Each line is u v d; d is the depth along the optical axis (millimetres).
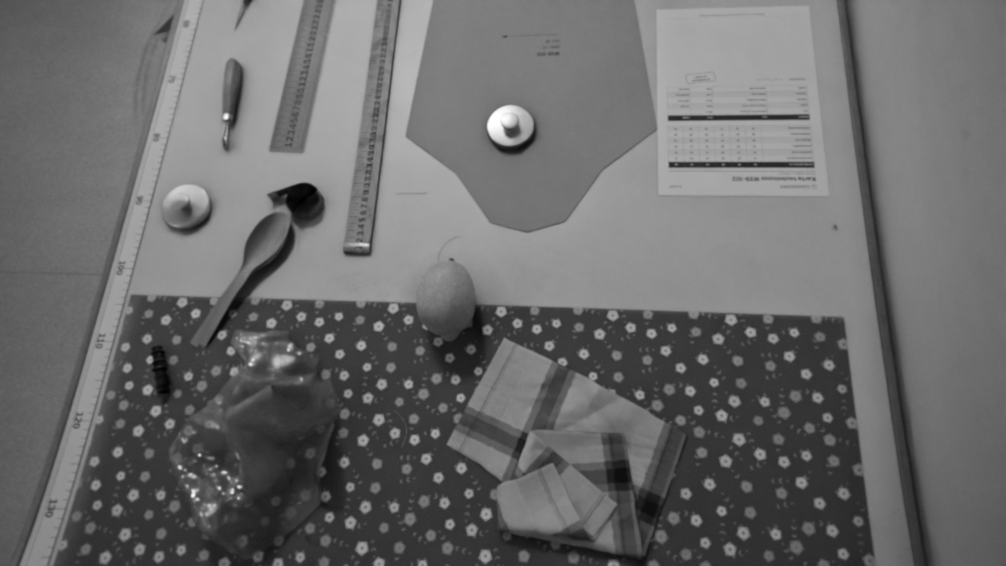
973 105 638
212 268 865
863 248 797
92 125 2072
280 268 856
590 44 931
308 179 898
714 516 711
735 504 713
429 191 876
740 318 780
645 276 809
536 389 770
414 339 807
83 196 1987
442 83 931
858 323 768
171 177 918
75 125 2078
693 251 815
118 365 830
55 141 2063
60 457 797
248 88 958
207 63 979
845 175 831
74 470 789
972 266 630
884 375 746
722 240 816
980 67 631
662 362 771
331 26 983
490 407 768
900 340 759
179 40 997
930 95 712
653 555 703
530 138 884
